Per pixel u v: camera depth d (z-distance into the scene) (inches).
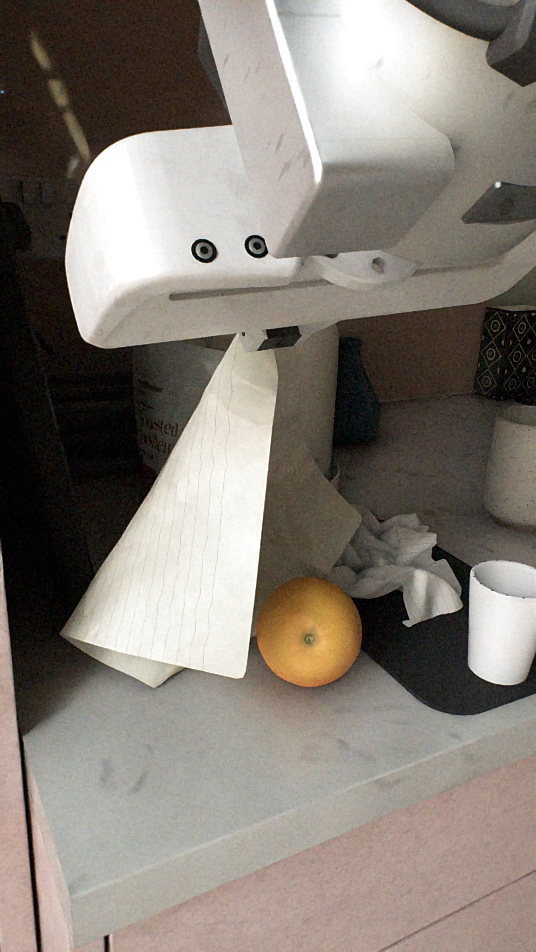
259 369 14.60
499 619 16.80
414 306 12.82
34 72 29.67
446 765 15.70
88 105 30.97
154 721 16.02
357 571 22.39
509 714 16.74
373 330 41.71
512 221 7.68
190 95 32.76
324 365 26.28
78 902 12.05
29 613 19.97
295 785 14.42
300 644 15.95
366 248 7.47
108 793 14.05
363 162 6.18
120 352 31.21
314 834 14.37
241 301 10.78
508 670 17.33
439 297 12.72
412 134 6.41
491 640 17.15
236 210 9.25
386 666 18.08
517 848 20.05
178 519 15.14
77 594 17.88
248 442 14.36
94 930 12.43
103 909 12.37
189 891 13.22
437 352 44.49
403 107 6.45
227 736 15.66
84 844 12.94
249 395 14.52
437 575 19.97
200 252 8.93
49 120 30.47
